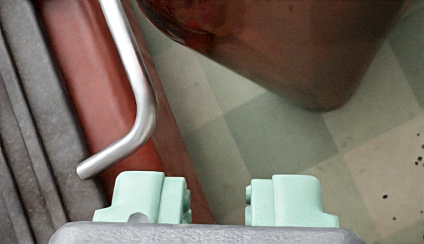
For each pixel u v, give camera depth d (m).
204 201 0.501
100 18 0.488
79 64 0.482
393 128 0.509
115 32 0.456
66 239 0.117
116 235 0.117
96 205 0.462
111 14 0.458
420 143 0.504
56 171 0.470
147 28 0.556
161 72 0.551
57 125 0.473
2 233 0.475
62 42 0.486
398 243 0.502
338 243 0.116
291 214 0.174
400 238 0.502
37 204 0.471
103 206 0.462
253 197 0.180
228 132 0.535
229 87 0.538
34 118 0.477
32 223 0.471
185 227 0.119
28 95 0.479
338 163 0.516
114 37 0.457
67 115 0.472
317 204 0.179
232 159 0.533
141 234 0.117
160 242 0.116
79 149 0.468
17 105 0.477
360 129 0.514
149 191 0.180
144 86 0.449
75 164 0.468
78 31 0.485
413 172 0.504
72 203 0.466
